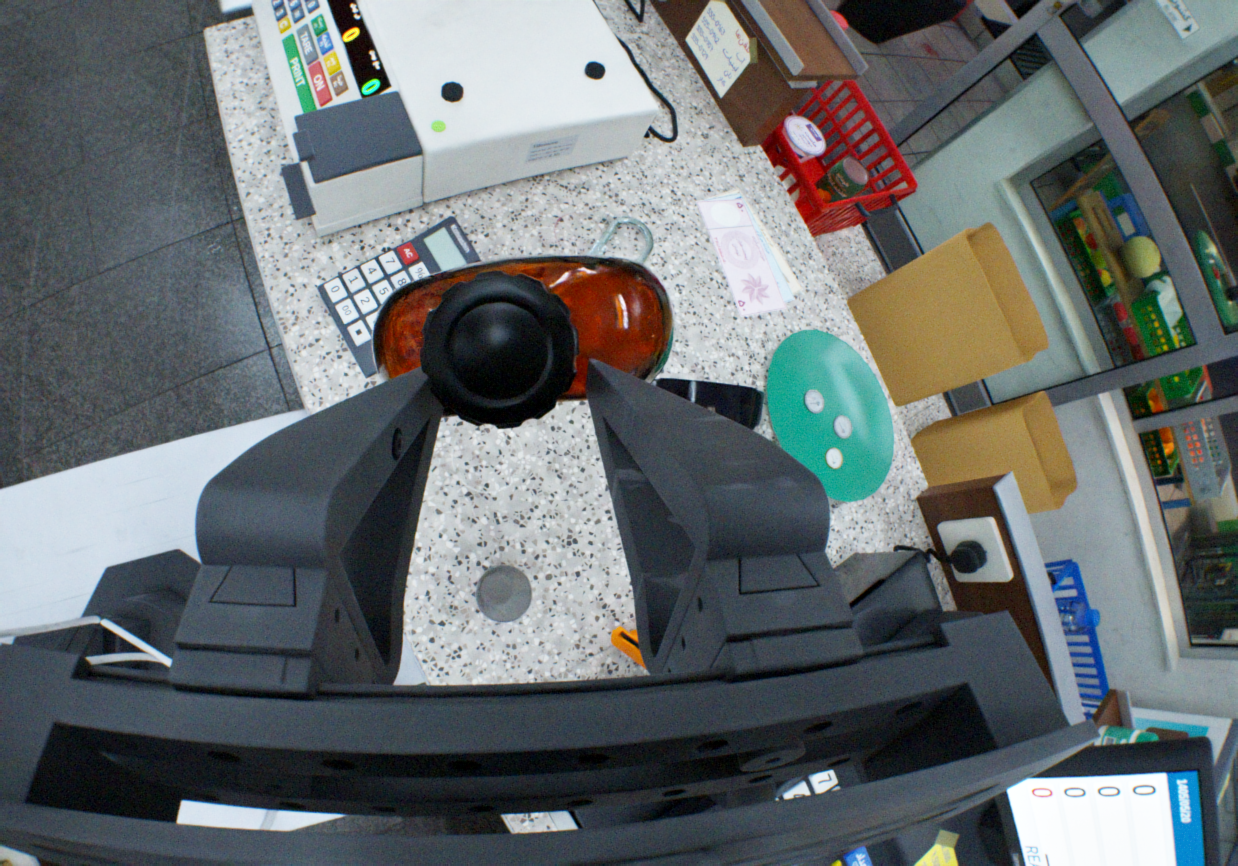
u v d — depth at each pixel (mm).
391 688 62
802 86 589
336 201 452
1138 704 1623
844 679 67
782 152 795
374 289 495
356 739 55
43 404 1042
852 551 635
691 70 706
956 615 472
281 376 1275
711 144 686
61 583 431
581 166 614
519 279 106
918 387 893
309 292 490
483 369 107
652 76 680
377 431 90
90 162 1161
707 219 653
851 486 642
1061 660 561
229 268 1268
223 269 1262
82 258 1126
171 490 493
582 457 549
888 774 82
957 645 72
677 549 114
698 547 80
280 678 57
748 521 77
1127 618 1612
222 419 1206
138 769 63
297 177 461
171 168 1246
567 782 76
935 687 67
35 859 765
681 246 636
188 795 67
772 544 79
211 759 54
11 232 1053
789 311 670
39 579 422
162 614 405
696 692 64
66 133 1140
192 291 1226
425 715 58
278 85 467
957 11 2072
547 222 585
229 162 1307
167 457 497
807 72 577
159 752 53
